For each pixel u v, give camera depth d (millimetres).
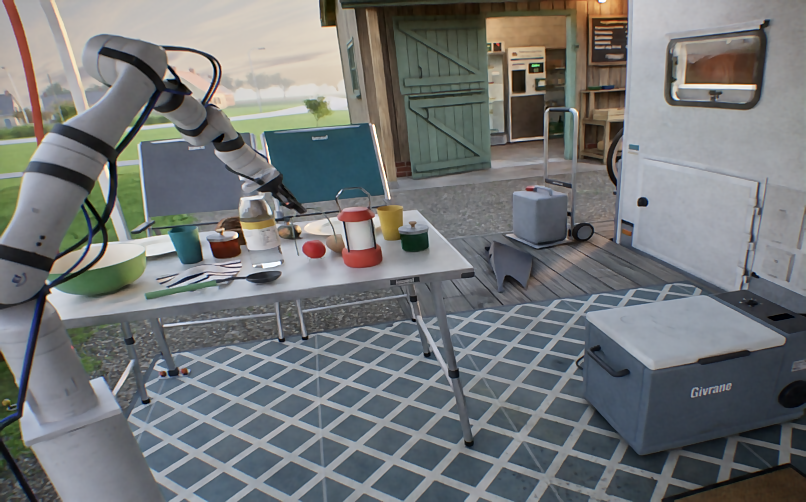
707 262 2590
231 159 1160
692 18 2373
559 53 8903
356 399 1853
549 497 1357
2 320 734
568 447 1540
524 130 8772
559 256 3182
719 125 2363
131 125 45200
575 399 1766
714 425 1465
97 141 751
